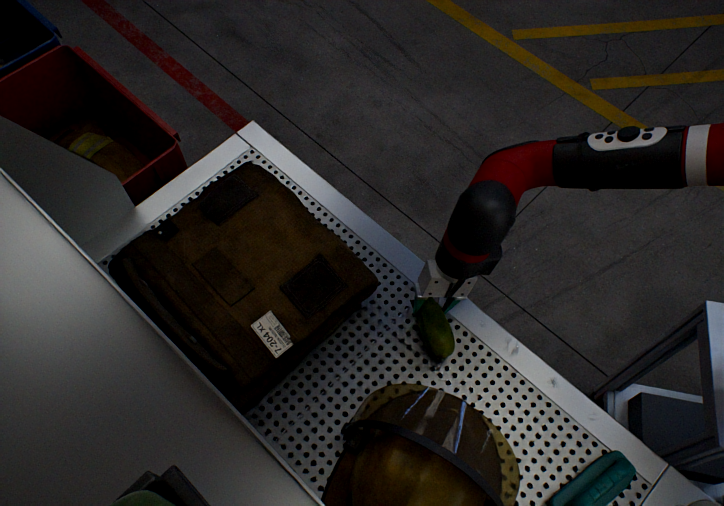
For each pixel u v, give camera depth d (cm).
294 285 117.4
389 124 262.5
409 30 286.7
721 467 177.3
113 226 135.5
